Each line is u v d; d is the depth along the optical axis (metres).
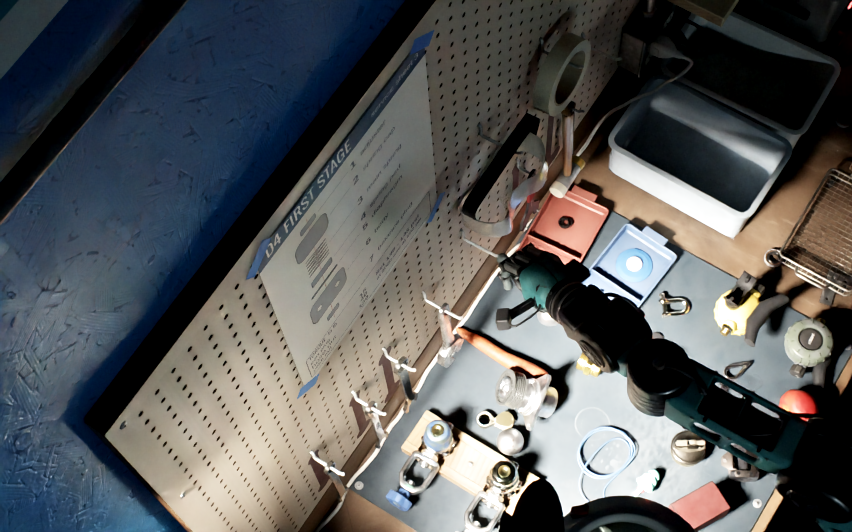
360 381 1.888
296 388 1.646
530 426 2.113
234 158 1.222
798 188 2.312
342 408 1.878
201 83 1.095
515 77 1.784
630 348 1.647
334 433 1.912
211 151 1.174
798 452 1.587
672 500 2.109
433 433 2.068
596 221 2.295
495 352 2.193
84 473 1.290
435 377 2.203
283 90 1.239
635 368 1.616
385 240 1.648
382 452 2.158
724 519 2.094
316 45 1.251
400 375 1.939
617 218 2.300
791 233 2.241
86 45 0.924
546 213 2.305
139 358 1.244
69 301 1.089
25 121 0.907
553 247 2.264
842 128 2.353
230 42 1.102
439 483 2.135
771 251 2.260
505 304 2.248
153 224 1.149
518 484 2.086
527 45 1.757
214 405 1.425
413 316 1.959
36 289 1.033
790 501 1.632
